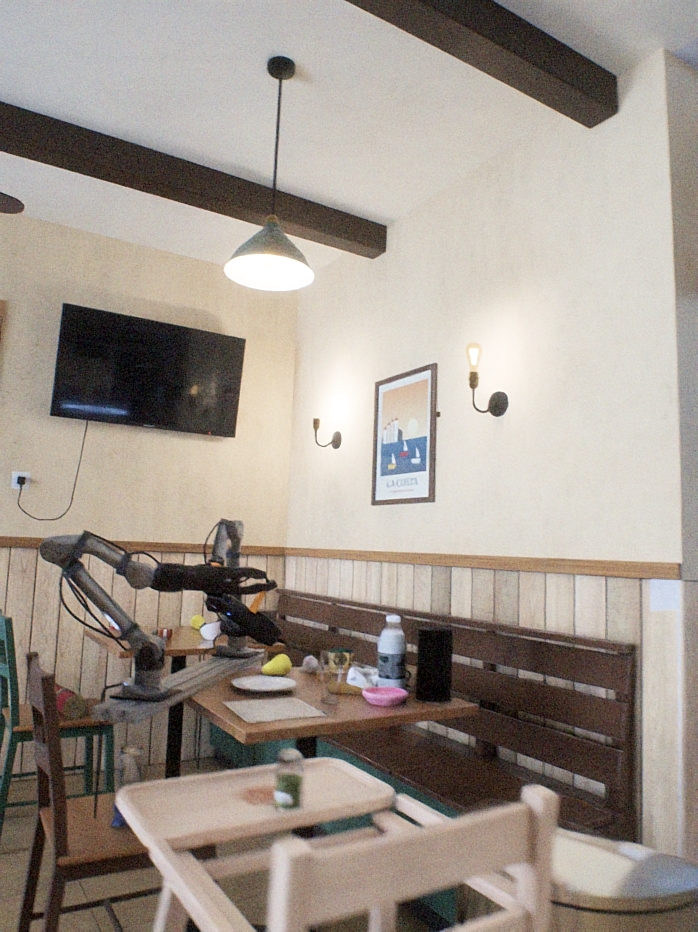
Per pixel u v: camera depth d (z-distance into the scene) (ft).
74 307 10.849
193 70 7.478
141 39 7.012
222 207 9.680
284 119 8.326
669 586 6.246
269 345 13.239
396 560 9.846
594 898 3.538
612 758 6.262
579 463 7.276
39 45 7.119
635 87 7.074
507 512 8.123
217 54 7.215
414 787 6.845
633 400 6.771
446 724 8.220
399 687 6.367
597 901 3.533
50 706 4.849
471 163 9.141
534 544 7.710
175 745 9.573
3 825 8.661
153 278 12.125
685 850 5.866
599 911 3.531
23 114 8.190
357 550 10.763
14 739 8.026
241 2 6.482
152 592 11.638
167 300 12.228
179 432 12.138
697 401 6.526
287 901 1.995
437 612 9.045
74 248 11.436
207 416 12.100
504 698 7.559
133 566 5.591
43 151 8.352
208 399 12.093
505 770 7.324
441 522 9.155
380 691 6.292
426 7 5.899
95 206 10.686
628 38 6.735
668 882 3.649
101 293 11.615
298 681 6.907
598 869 3.726
